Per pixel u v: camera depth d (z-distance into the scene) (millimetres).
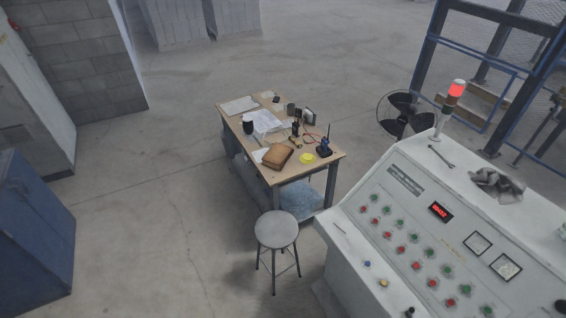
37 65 2899
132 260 2250
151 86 4372
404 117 1927
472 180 1240
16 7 2714
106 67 3357
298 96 4118
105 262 2239
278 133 2161
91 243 2364
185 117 3737
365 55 5190
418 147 1416
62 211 2257
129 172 2983
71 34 3024
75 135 3244
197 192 2771
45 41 2962
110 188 2818
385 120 2066
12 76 2267
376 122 3623
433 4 7684
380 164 1448
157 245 2346
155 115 3777
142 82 4471
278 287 2085
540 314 937
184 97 4119
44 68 3095
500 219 1095
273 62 4992
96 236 2414
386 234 1313
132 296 2044
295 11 7285
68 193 2773
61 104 3201
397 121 1977
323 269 1985
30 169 1999
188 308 1981
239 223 2501
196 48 5492
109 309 1980
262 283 2107
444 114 1351
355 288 1629
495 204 1148
